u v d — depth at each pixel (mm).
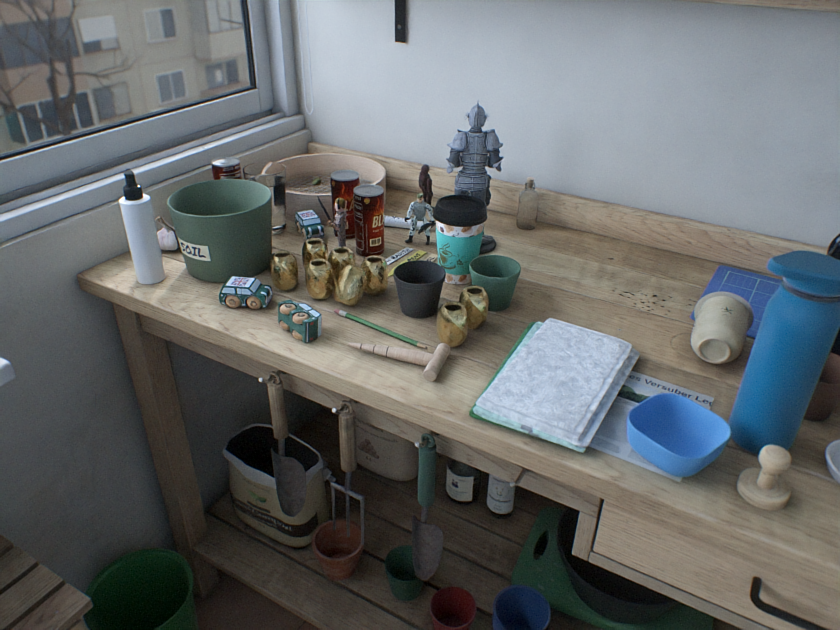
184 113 1341
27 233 1067
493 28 1255
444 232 1081
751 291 1116
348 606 1369
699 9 1070
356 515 1576
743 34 1054
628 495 740
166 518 1518
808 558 659
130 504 1408
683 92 1137
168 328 1148
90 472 1292
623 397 871
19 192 1105
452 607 1341
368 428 1614
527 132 1312
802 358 703
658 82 1150
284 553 1485
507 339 986
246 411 1668
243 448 1541
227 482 1679
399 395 869
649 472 755
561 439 779
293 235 1287
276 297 1082
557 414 805
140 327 1188
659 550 808
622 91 1187
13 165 1074
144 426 1382
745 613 784
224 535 1519
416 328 1008
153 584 1420
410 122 1437
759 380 742
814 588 721
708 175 1175
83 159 1177
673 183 1212
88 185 1159
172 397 1305
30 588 1023
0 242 1034
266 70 1505
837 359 845
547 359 904
